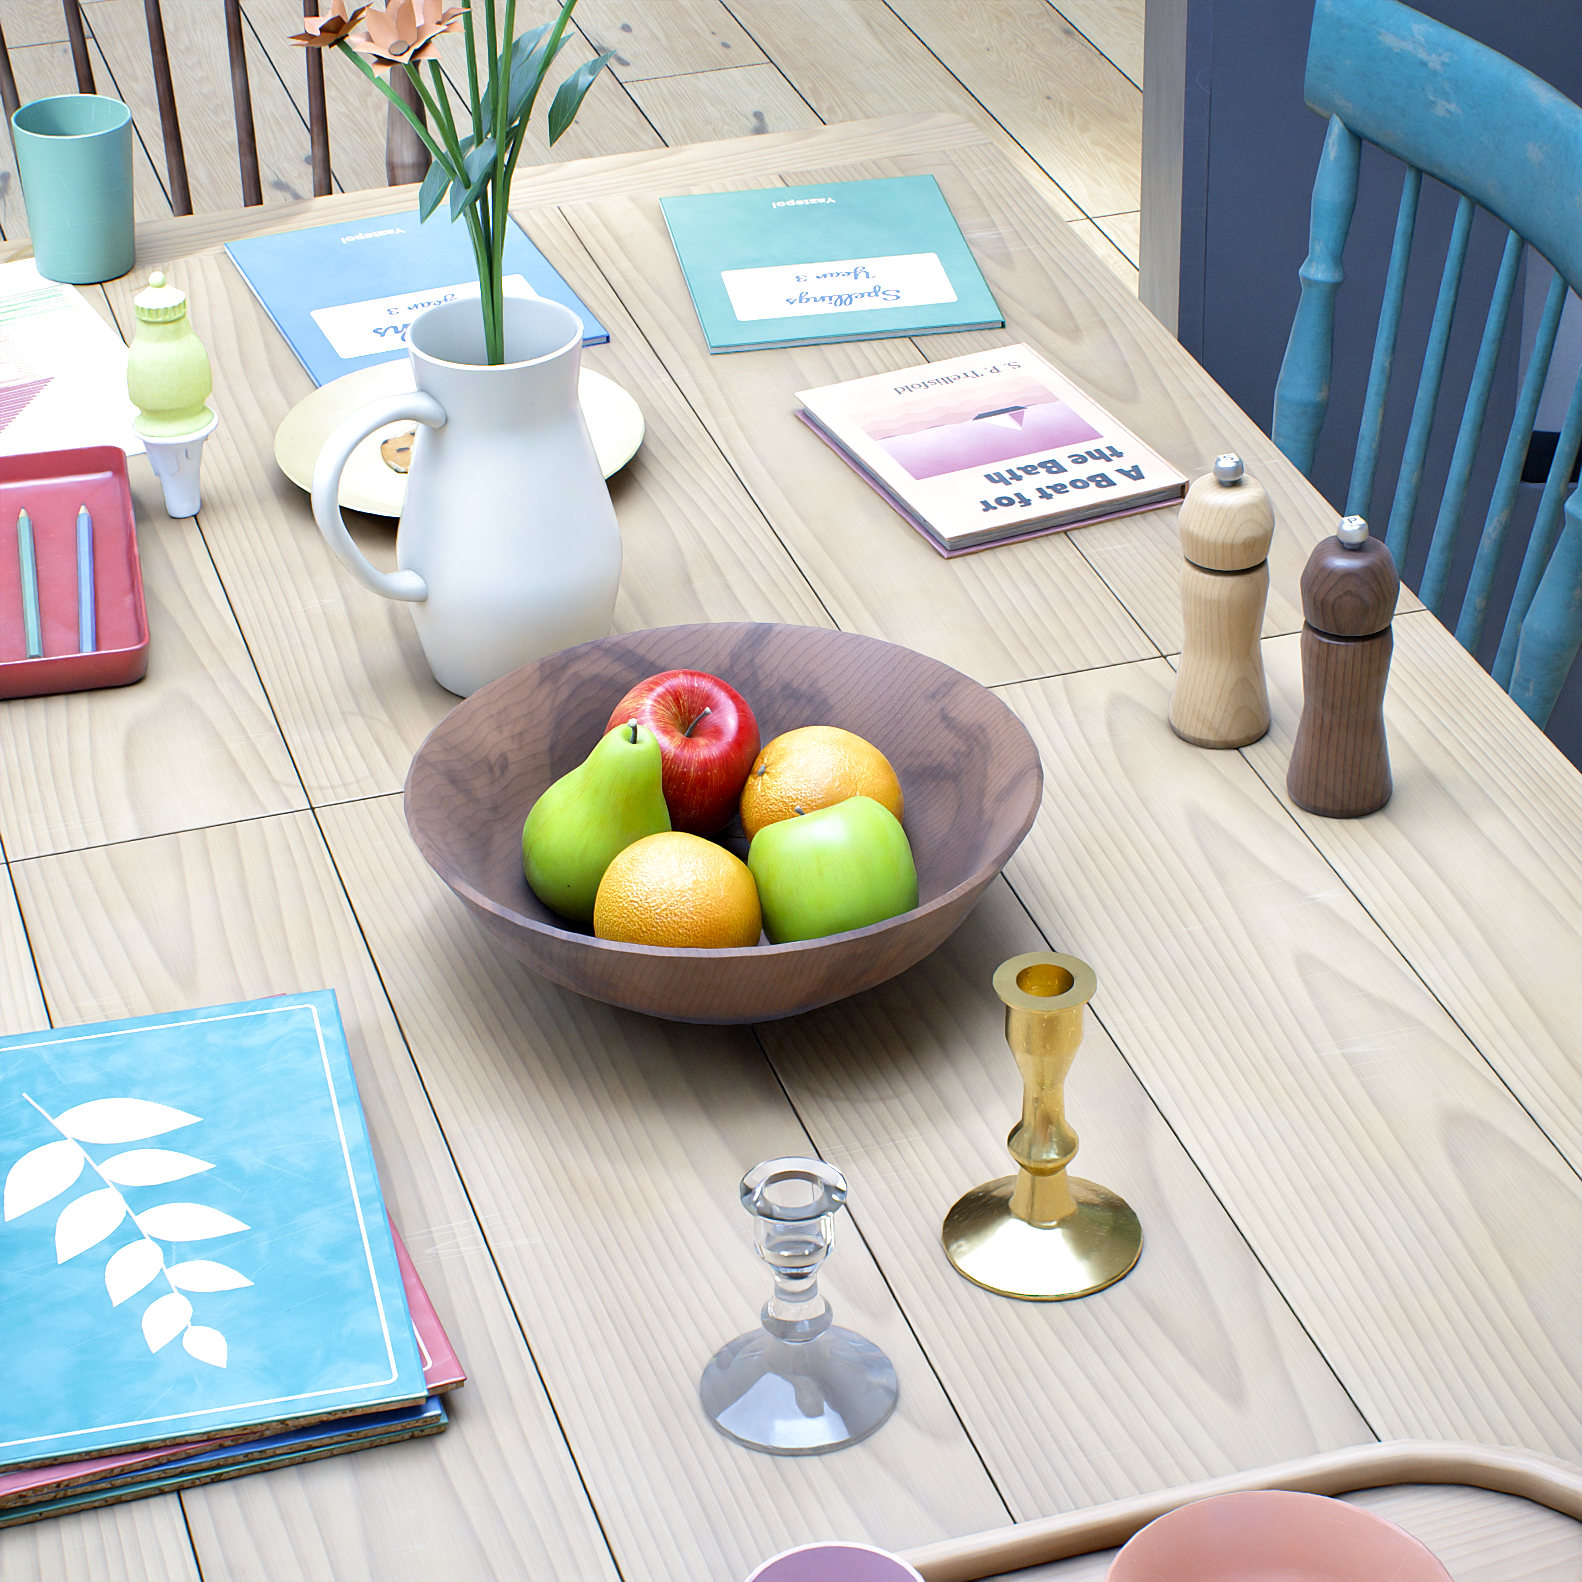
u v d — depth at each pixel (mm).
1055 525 2219
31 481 2275
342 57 4906
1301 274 2580
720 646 1949
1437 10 2812
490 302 1996
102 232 2512
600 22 4988
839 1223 1696
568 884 1832
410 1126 1761
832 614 2145
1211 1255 1671
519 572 2018
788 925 1792
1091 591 2160
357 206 2625
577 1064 1798
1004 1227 1668
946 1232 1682
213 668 2111
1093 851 1939
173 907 1916
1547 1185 1707
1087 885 1914
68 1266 1645
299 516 2255
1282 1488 1490
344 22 1958
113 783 2014
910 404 2326
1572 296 2971
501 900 1842
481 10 5032
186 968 1871
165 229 2601
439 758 1862
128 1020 1795
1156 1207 1700
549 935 1725
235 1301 1623
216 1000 1848
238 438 2340
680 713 1884
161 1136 1720
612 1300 1655
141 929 1900
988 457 2267
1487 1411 1584
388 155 2975
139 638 2117
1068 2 5009
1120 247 4373
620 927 1780
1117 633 2120
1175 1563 1420
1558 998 1825
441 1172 1732
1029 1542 1466
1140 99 4732
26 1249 1656
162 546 2228
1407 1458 1500
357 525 2244
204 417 2227
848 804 1801
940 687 1909
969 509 2213
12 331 2470
